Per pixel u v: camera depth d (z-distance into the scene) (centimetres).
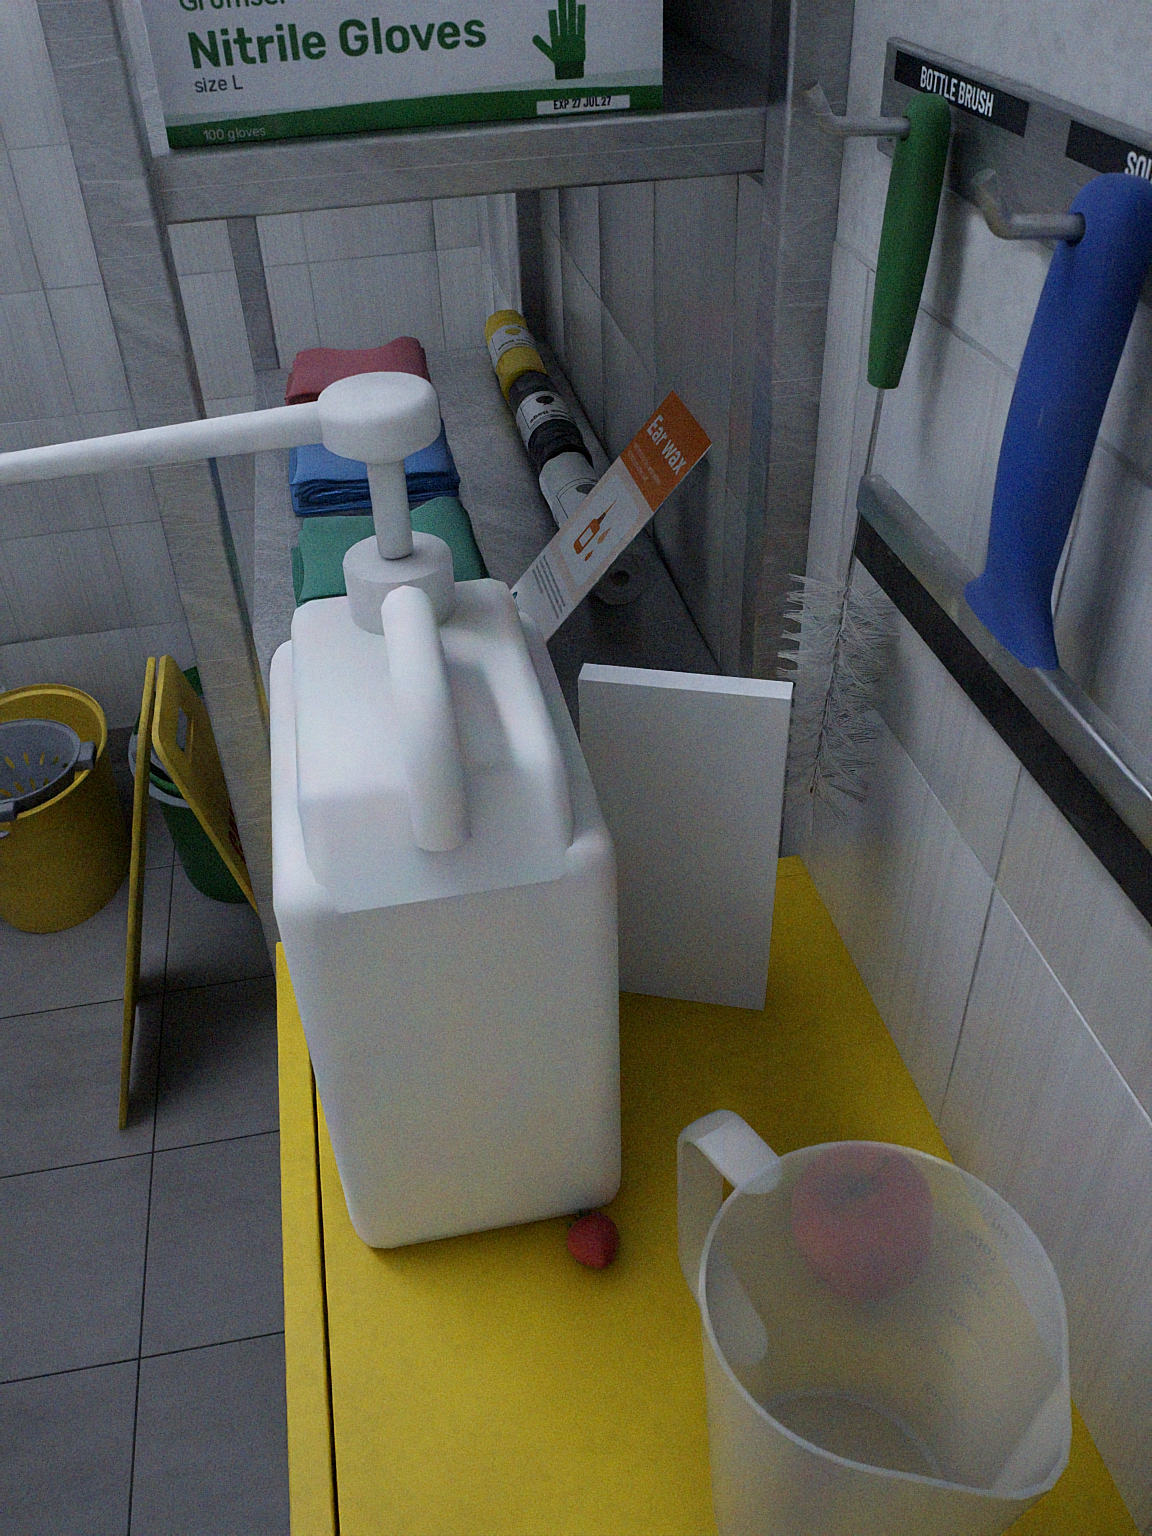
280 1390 148.0
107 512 215.9
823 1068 68.0
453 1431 53.5
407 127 58.9
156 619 229.5
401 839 46.4
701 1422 53.5
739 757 61.0
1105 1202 48.6
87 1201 169.1
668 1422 53.5
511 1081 53.7
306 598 98.5
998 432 48.4
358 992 48.8
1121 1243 47.8
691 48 74.1
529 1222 61.3
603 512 95.5
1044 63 41.8
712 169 61.3
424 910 47.0
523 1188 58.4
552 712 54.3
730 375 81.2
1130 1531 49.3
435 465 117.0
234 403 209.0
